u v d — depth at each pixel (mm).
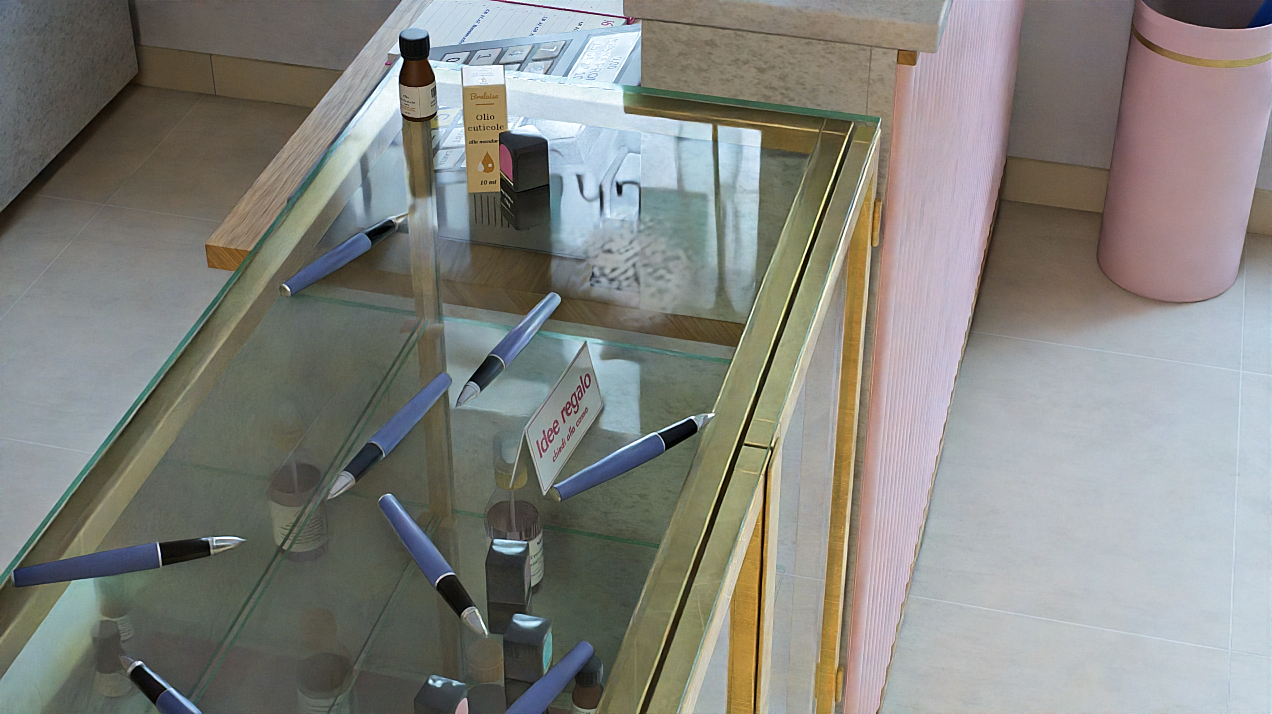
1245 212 3064
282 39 3547
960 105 2100
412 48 1480
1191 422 2869
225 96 3633
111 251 3219
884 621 2142
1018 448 2820
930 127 1795
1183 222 3029
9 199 3212
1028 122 3276
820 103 1587
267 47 3564
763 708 1327
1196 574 2609
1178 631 2523
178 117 3572
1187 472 2778
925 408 2277
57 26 3276
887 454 1873
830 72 1570
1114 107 3223
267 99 3613
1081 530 2679
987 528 2681
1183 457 2804
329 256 1339
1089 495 2737
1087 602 2566
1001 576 2605
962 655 2488
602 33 1992
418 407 1209
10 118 3178
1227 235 3058
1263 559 2633
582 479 1154
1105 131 3251
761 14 1557
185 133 3526
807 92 1585
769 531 1226
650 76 1612
